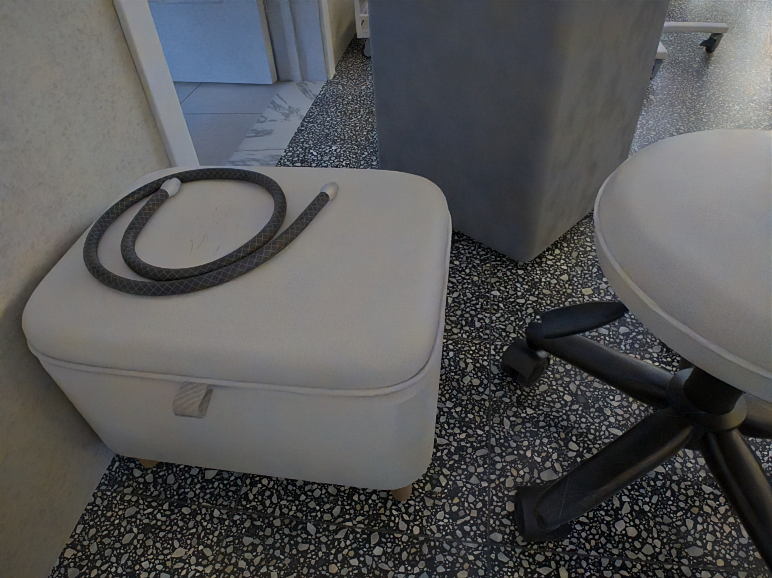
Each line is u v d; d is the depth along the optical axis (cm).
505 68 70.6
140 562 57.3
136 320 44.6
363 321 42.8
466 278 88.6
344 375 41.3
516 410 69.0
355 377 41.4
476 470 63.2
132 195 57.3
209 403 47.4
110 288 47.3
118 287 46.0
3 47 47.1
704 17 184.4
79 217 58.9
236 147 128.9
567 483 51.8
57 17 53.2
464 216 92.6
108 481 64.8
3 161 48.2
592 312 48.4
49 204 54.3
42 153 52.9
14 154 49.4
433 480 62.6
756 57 154.3
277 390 43.2
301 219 50.5
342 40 172.1
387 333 41.9
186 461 56.9
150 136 71.4
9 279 49.8
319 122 136.2
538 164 75.6
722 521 56.5
